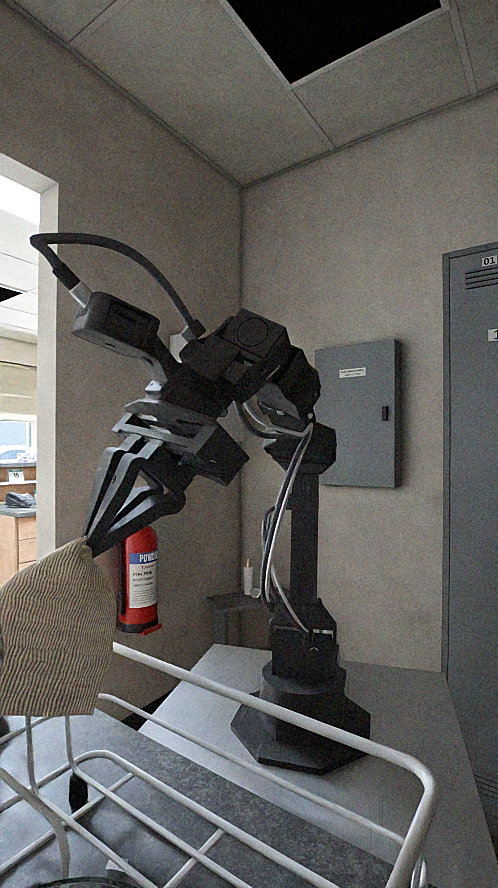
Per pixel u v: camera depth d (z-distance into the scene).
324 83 1.685
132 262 1.781
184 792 0.334
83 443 1.600
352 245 2.034
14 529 3.033
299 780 0.559
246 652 0.924
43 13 1.394
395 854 0.451
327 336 2.106
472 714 1.333
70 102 1.543
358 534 2.016
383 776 0.565
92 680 0.297
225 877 0.242
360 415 1.914
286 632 0.686
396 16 1.396
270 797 0.530
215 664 0.871
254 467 2.345
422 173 1.854
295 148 2.065
